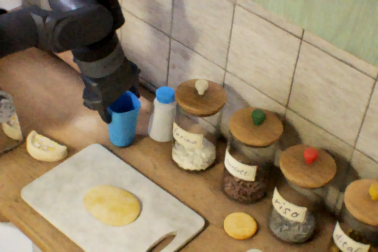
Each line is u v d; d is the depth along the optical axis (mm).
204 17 1306
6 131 1315
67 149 1370
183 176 1340
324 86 1172
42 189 1267
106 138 1405
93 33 1128
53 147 1345
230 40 1284
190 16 1332
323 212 1298
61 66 1578
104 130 1423
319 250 1226
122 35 1516
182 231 1219
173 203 1269
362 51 726
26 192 1258
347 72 1124
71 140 1391
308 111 1224
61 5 1147
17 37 1072
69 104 1477
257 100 1305
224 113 1390
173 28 1384
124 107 1388
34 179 1299
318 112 1208
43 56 1602
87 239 1187
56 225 1209
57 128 1415
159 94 1355
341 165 1226
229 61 1311
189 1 1315
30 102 1471
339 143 1206
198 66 1382
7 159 1334
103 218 1219
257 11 1204
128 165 1335
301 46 1168
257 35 1230
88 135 1407
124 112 1395
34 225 1214
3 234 1689
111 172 1316
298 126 1259
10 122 1311
